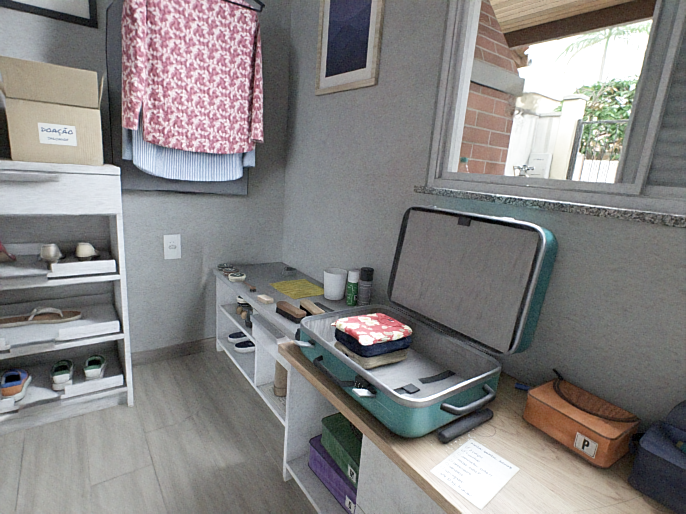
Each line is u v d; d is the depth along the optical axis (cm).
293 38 194.5
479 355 99.7
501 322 97.1
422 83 128.2
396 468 77.6
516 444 80.5
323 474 117.9
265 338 149.5
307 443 129.7
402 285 125.2
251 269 201.5
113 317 158.3
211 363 197.6
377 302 156.1
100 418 150.8
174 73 141.8
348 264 170.5
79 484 120.6
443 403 79.3
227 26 148.9
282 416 148.6
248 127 163.6
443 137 125.4
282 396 160.2
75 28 147.3
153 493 119.5
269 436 148.3
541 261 90.0
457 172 121.6
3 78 114.8
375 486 83.8
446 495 66.2
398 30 135.3
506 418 89.1
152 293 186.6
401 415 76.7
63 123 128.0
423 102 128.5
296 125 198.7
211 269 201.1
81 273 137.9
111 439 140.3
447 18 119.5
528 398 87.7
